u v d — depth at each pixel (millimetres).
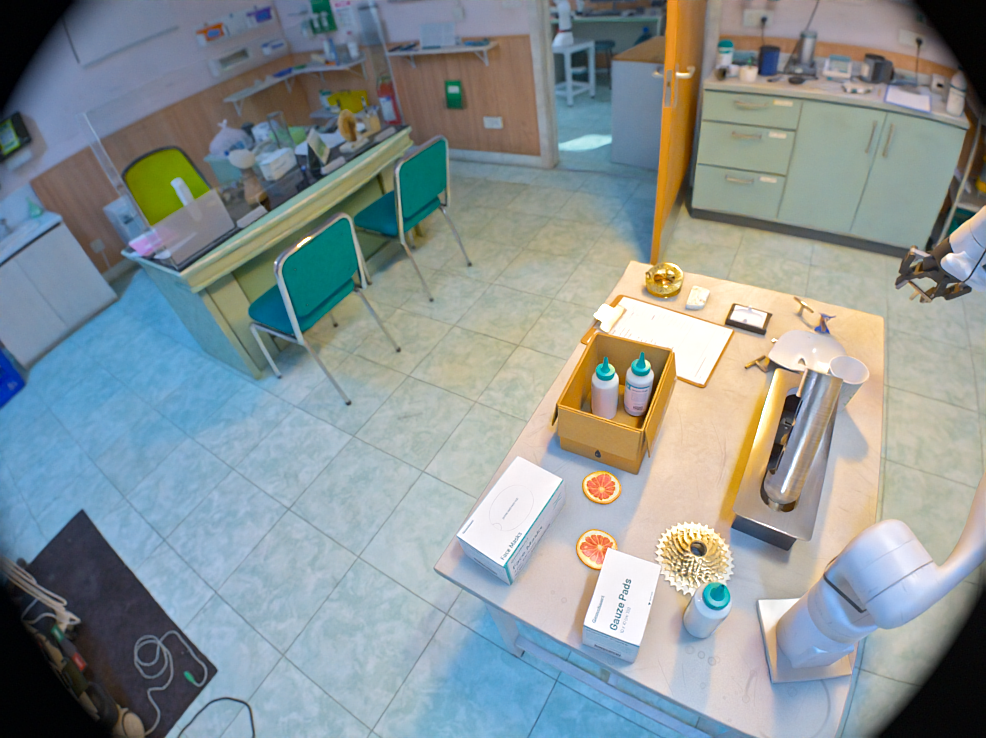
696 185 2743
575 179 3583
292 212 2179
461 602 1515
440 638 1441
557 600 786
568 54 4478
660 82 3082
